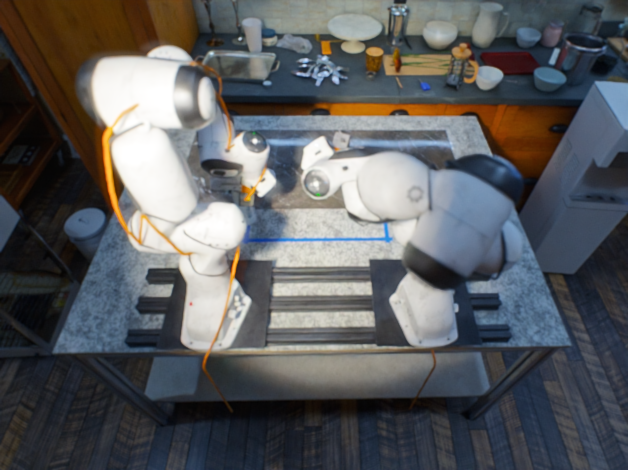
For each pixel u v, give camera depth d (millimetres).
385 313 1143
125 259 1303
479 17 2092
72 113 1941
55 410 1812
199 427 1780
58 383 1890
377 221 776
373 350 1131
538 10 2167
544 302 1228
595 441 1769
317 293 1235
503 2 2135
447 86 1922
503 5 2147
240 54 2076
